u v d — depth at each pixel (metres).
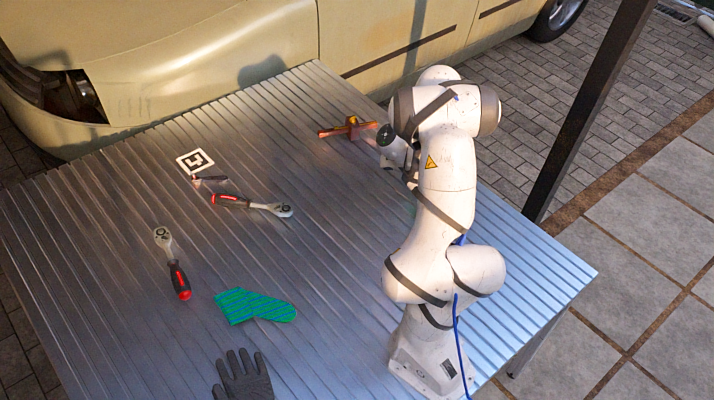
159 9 1.938
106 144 1.962
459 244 1.086
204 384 1.255
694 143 3.047
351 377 1.276
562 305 1.456
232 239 1.525
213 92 1.973
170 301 1.381
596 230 2.561
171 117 1.950
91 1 1.989
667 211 2.675
